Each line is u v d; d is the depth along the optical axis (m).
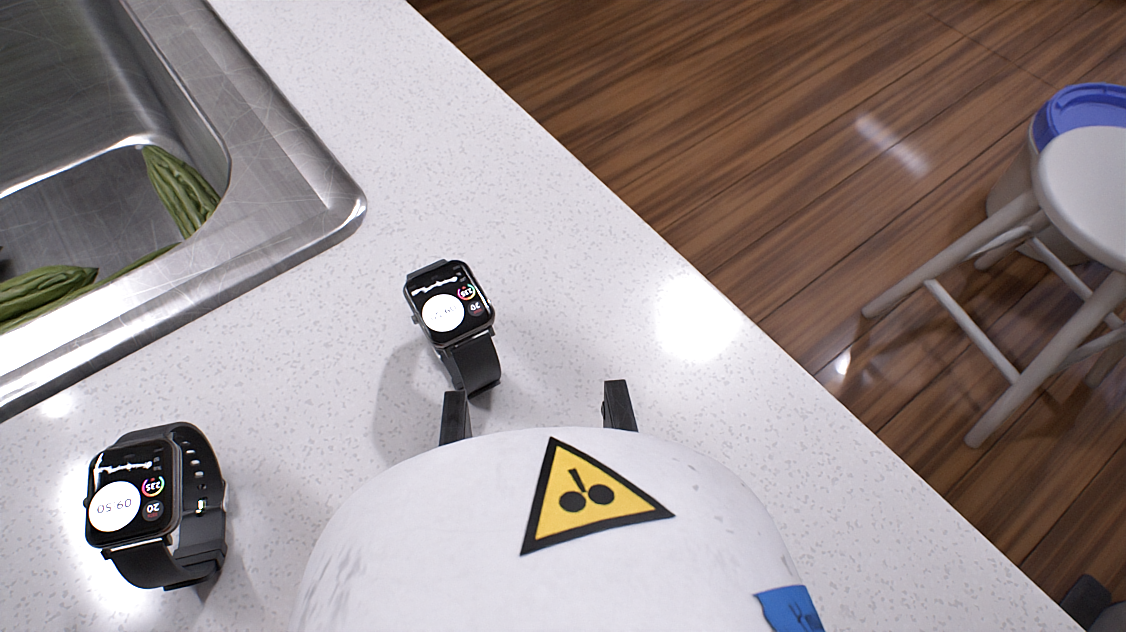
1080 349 1.092
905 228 1.473
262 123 0.313
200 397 0.239
